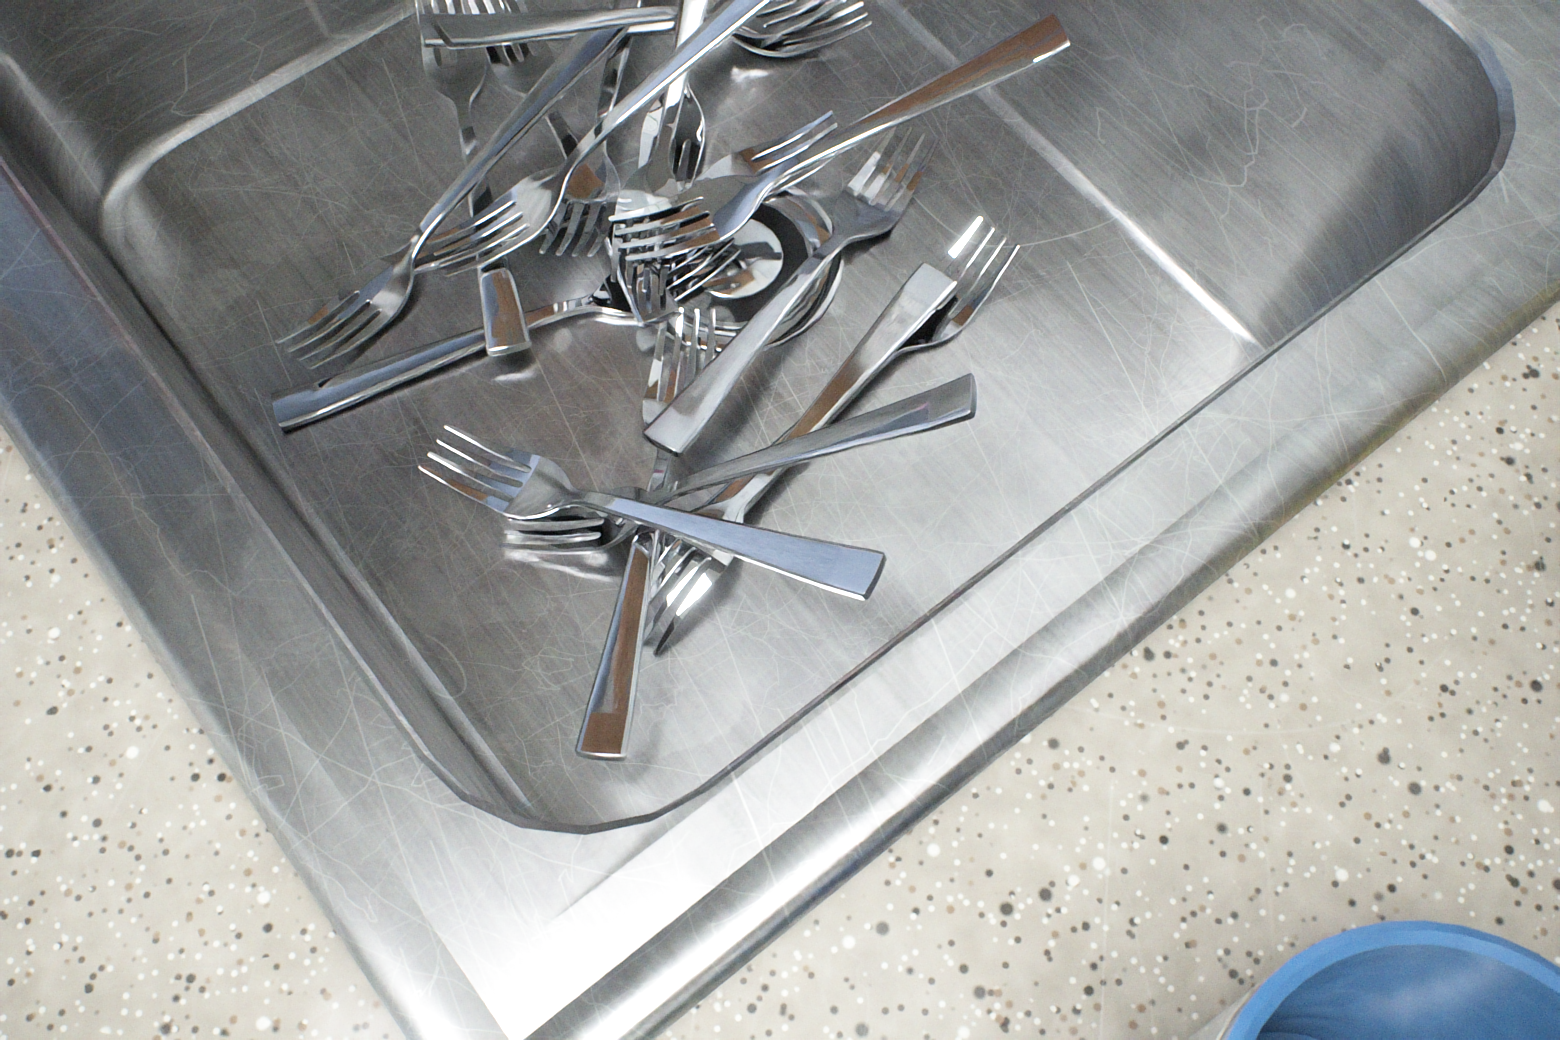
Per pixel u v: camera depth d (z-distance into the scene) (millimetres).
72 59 601
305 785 359
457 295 624
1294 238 570
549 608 567
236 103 663
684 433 561
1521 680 377
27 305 416
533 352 613
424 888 351
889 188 645
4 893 352
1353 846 359
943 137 660
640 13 630
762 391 606
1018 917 351
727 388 575
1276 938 350
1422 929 258
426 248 629
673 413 566
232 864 355
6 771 364
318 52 674
